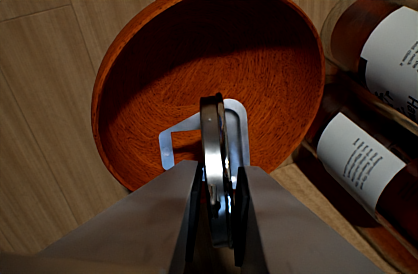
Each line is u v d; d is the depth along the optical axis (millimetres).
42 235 267
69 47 207
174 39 217
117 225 82
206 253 347
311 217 96
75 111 227
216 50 231
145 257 69
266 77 237
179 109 243
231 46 230
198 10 203
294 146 232
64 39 203
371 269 72
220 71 240
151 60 218
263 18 208
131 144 220
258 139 245
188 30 216
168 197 102
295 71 225
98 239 75
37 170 239
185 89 238
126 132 218
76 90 221
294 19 194
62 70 212
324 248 79
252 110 247
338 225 271
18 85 207
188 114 245
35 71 207
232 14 209
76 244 72
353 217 274
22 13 190
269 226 88
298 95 229
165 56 221
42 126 225
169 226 84
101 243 73
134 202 96
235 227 129
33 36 197
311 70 215
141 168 220
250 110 247
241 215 114
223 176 127
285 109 237
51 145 233
